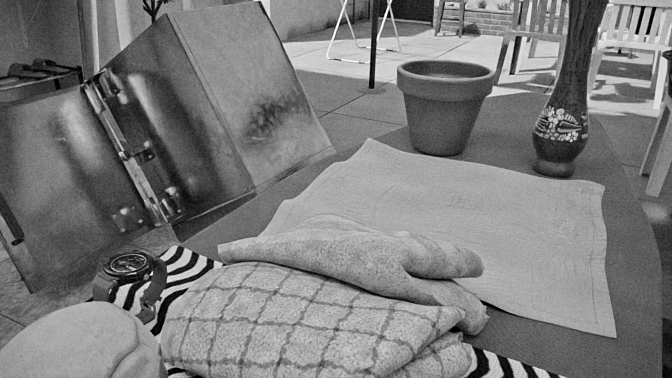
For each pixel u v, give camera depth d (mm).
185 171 2046
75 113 1999
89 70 2987
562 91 599
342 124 3658
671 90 2636
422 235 462
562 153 613
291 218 513
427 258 339
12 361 233
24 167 1809
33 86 3000
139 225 2053
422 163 658
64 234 1842
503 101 918
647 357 361
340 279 339
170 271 436
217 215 2043
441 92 624
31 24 2913
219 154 1928
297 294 330
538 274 444
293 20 6516
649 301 418
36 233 1776
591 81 4325
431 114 650
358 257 322
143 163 2146
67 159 1926
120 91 2075
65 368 226
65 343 236
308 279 344
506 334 380
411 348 289
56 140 1917
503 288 423
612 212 554
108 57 2885
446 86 620
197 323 330
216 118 1876
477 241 494
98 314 255
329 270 333
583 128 604
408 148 705
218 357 309
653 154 2953
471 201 567
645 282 441
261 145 1992
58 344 236
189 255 458
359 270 321
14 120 1829
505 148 714
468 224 521
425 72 717
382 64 5364
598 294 421
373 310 310
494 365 351
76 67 3027
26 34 2901
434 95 628
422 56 5765
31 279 1745
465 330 366
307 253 340
